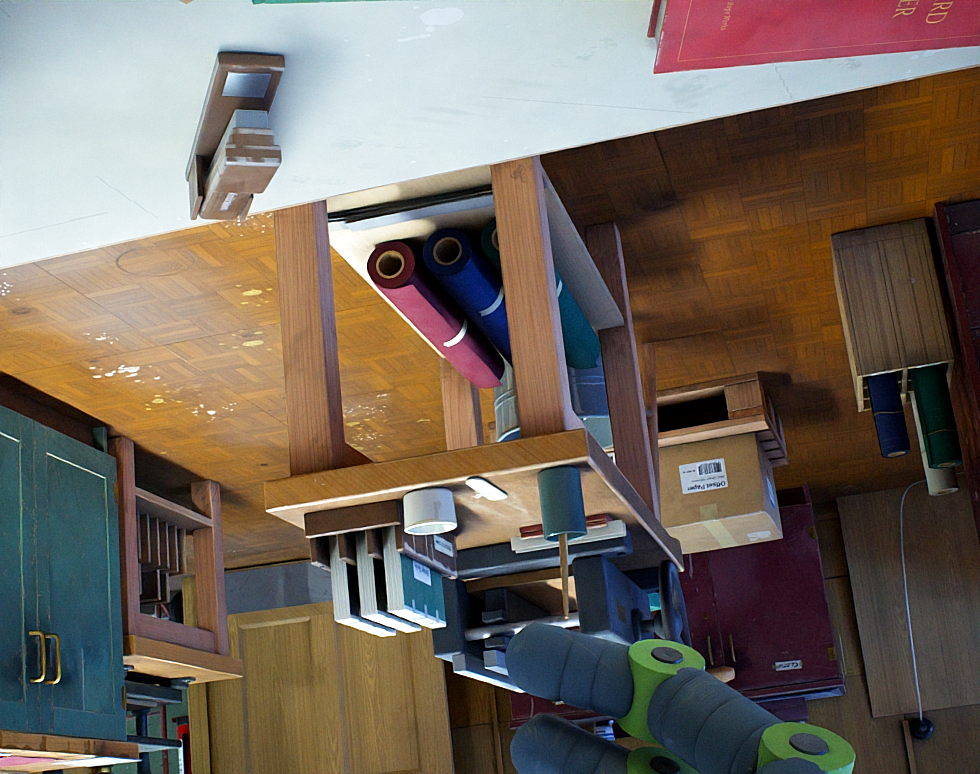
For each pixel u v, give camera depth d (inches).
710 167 111.90
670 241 125.27
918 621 228.79
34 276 118.23
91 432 158.35
